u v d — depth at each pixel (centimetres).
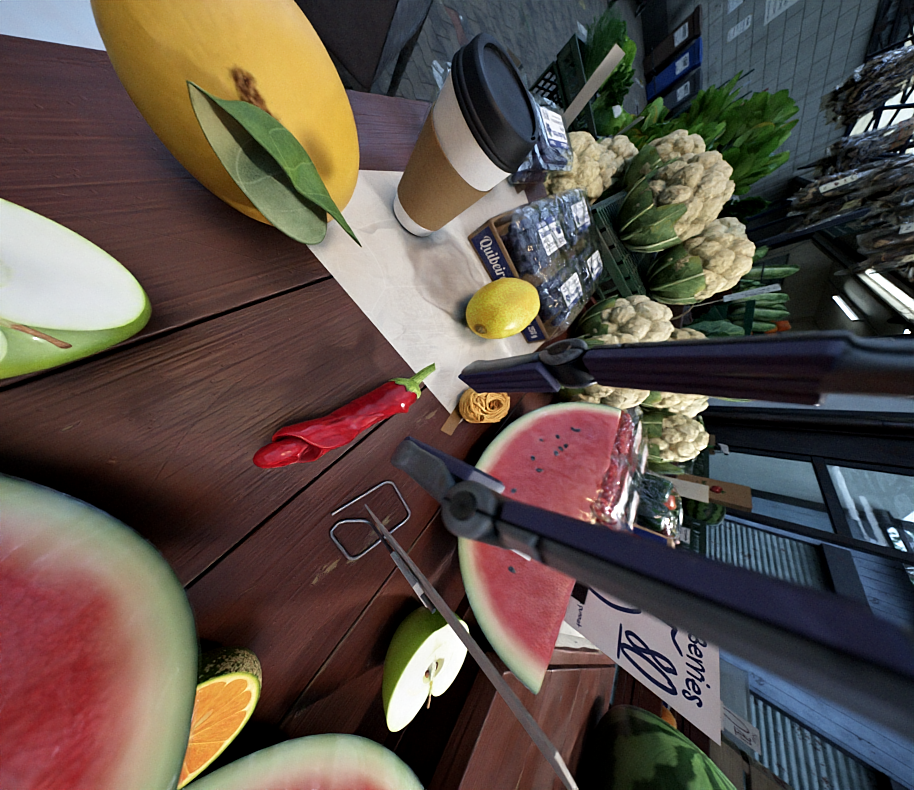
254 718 13.3
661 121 75.3
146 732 5.9
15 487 7.3
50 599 6.4
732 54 491.7
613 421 25.0
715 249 38.0
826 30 433.6
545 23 211.8
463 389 24.6
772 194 601.4
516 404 32.0
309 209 9.9
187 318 11.5
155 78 6.9
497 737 19.1
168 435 11.1
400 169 19.4
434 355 21.9
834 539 119.7
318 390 15.4
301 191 8.1
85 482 9.6
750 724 80.0
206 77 6.8
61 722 5.4
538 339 31.5
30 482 8.9
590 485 20.7
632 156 56.3
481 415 23.2
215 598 12.2
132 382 10.4
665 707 79.4
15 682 5.4
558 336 40.3
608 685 41.2
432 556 21.9
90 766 5.3
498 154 12.5
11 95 8.6
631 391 27.4
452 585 23.7
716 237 38.3
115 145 10.1
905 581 267.4
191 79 6.8
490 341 27.6
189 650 7.3
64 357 7.8
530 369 6.1
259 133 6.6
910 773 196.9
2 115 8.5
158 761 5.8
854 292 340.2
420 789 13.8
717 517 133.5
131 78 7.1
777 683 253.3
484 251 25.0
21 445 8.7
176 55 6.5
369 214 17.7
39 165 8.9
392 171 18.9
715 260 38.2
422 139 13.5
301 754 12.4
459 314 24.1
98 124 9.8
